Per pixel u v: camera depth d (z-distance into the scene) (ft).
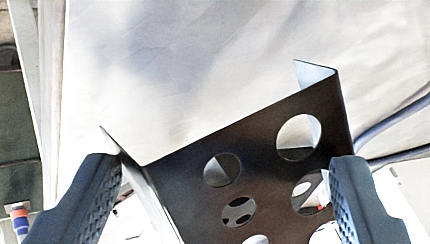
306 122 1.005
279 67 0.746
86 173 0.497
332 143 0.538
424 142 1.499
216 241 0.507
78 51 0.555
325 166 0.545
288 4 0.601
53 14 0.501
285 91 0.833
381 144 1.358
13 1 2.960
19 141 3.661
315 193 1.676
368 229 0.407
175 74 0.668
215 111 0.817
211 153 0.464
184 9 0.546
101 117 0.712
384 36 0.763
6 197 3.375
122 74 0.626
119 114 0.721
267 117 0.481
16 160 3.566
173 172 0.450
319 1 0.617
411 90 1.030
